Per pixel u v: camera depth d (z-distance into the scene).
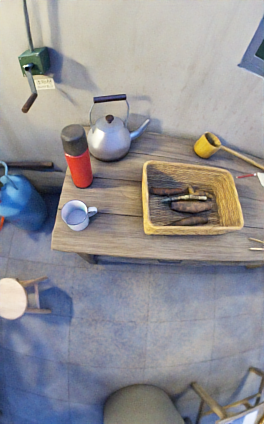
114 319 1.251
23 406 0.855
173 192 0.669
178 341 1.233
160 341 1.224
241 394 1.051
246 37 0.303
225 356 1.203
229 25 0.282
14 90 0.557
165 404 0.822
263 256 0.662
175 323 1.281
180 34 0.363
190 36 0.364
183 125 0.766
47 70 0.498
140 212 0.663
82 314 1.237
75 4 0.256
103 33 0.377
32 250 1.346
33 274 1.286
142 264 1.413
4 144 0.888
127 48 0.435
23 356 1.050
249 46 0.348
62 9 0.266
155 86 0.584
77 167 0.534
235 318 1.327
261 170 0.829
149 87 0.591
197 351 1.212
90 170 0.599
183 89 0.581
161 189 0.662
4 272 1.255
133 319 1.265
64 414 0.897
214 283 1.418
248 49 0.362
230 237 0.672
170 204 0.668
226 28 0.297
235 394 1.055
